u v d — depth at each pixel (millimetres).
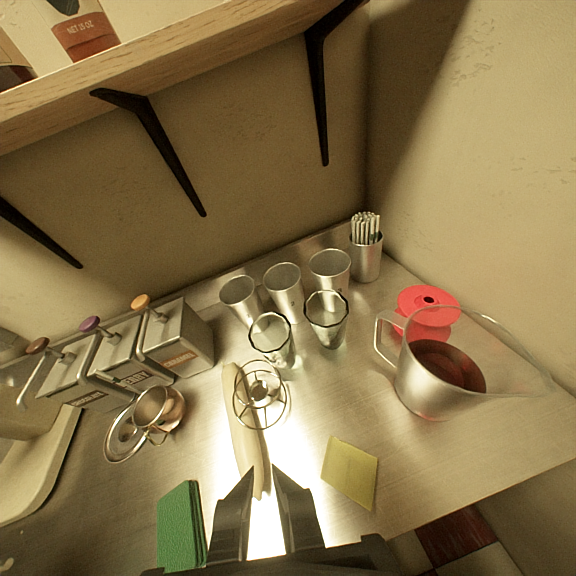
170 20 353
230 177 533
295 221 667
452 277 480
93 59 211
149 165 471
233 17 219
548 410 333
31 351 429
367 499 314
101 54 210
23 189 438
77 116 332
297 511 139
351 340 509
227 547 123
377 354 468
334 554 117
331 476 343
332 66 450
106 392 505
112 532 384
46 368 723
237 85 428
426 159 425
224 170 519
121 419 529
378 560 113
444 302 427
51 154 416
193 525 346
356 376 449
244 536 155
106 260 579
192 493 379
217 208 573
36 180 435
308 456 379
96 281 610
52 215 480
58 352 473
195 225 586
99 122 407
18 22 316
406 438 358
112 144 432
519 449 314
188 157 482
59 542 396
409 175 480
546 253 305
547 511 489
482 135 321
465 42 297
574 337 313
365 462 341
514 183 308
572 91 230
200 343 533
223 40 251
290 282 574
